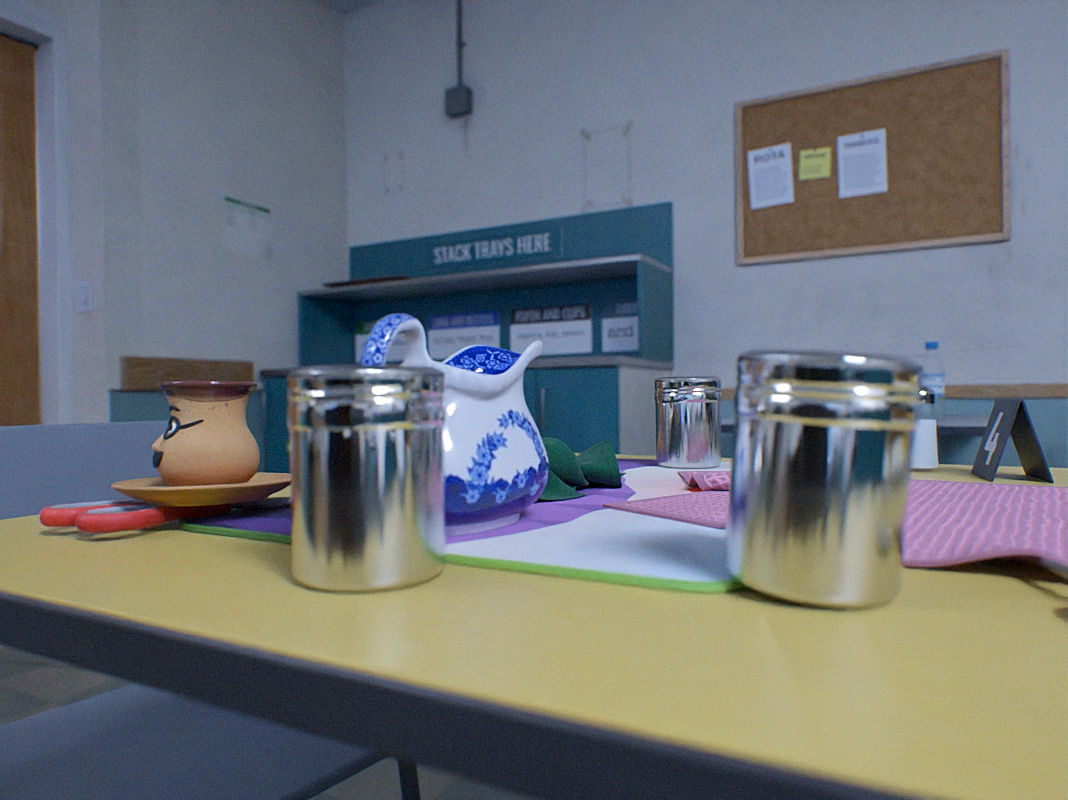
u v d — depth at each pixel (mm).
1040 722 176
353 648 234
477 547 370
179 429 457
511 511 418
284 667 232
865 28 2489
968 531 401
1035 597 282
